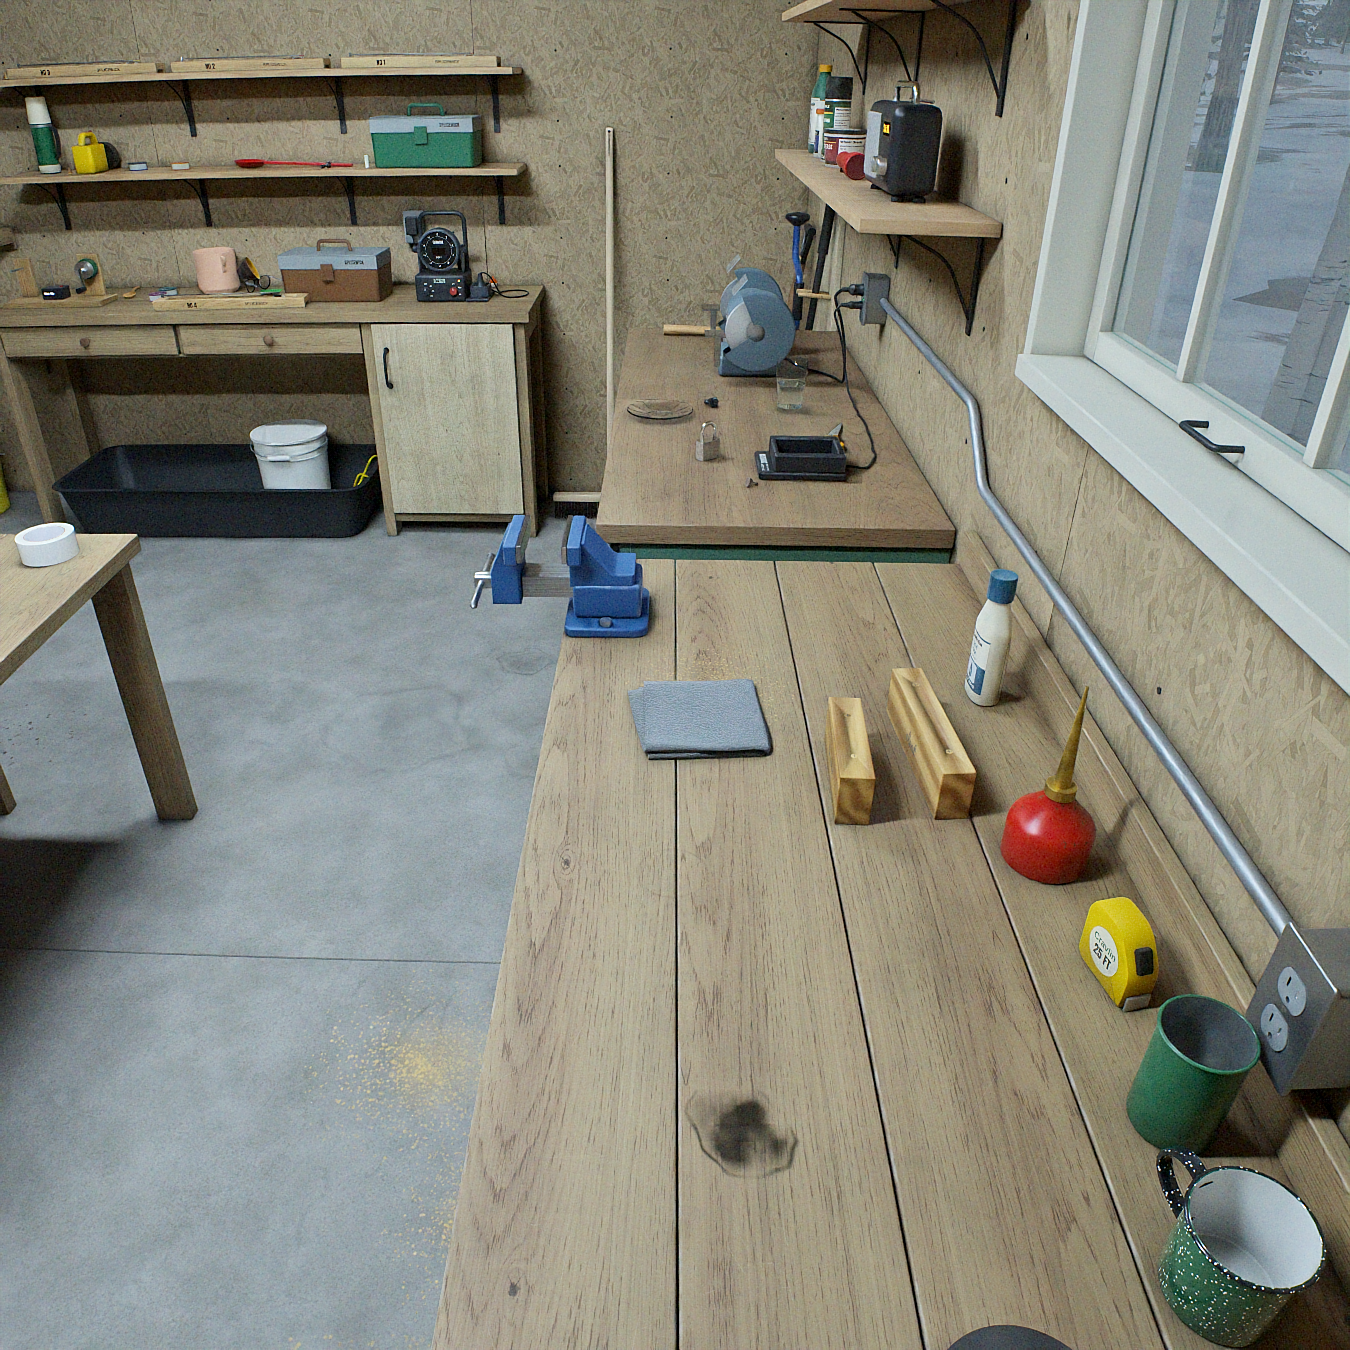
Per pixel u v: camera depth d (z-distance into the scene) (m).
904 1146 0.785
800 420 2.317
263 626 3.350
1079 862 1.032
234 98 3.608
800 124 3.658
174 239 3.859
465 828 2.491
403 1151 1.744
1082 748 1.182
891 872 1.056
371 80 3.583
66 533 2.050
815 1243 0.718
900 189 1.721
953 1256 0.709
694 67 3.564
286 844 2.428
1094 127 1.250
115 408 4.202
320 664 3.146
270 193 3.777
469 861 2.390
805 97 3.612
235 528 3.929
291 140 3.683
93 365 4.108
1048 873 1.034
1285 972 0.723
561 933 0.978
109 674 3.079
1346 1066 0.708
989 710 1.321
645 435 2.210
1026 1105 0.817
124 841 2.424
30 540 2.062
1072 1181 0.758
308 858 2.388
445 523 4.096
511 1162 0.770
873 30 2.542
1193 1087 0.737
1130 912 0.904
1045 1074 0.843
